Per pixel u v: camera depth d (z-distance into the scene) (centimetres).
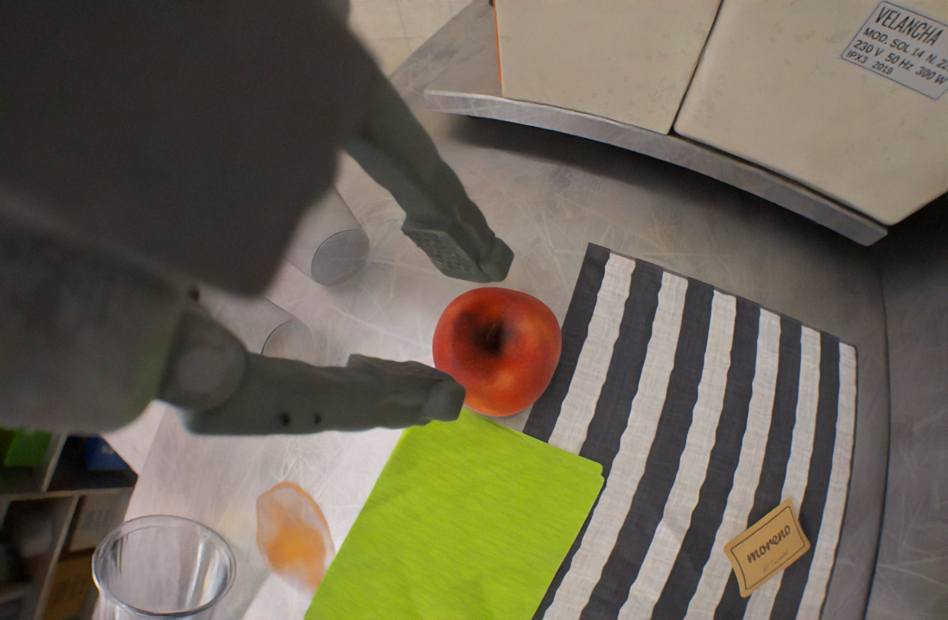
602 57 17.3
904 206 12.6
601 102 20.6
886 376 15.0
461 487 17.9
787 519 13.1
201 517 18.8
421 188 9.2
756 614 11.7
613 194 24.4
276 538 17.8
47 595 60.5
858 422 14.5
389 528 17.4
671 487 16.1
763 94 13.7
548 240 23.6
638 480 16.6
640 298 20.8
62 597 65.6
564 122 23.8
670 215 23.0
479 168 27.2
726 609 12.3
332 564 16.4
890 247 16.8
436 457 18.8
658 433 17.5
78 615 71.6
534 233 23.9
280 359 7.7
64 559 68.9
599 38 16.2
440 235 10.4
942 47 6.1
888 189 12.7
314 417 7.2
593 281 21.8
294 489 19.1
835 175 14.7
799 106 12.9
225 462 20.4
